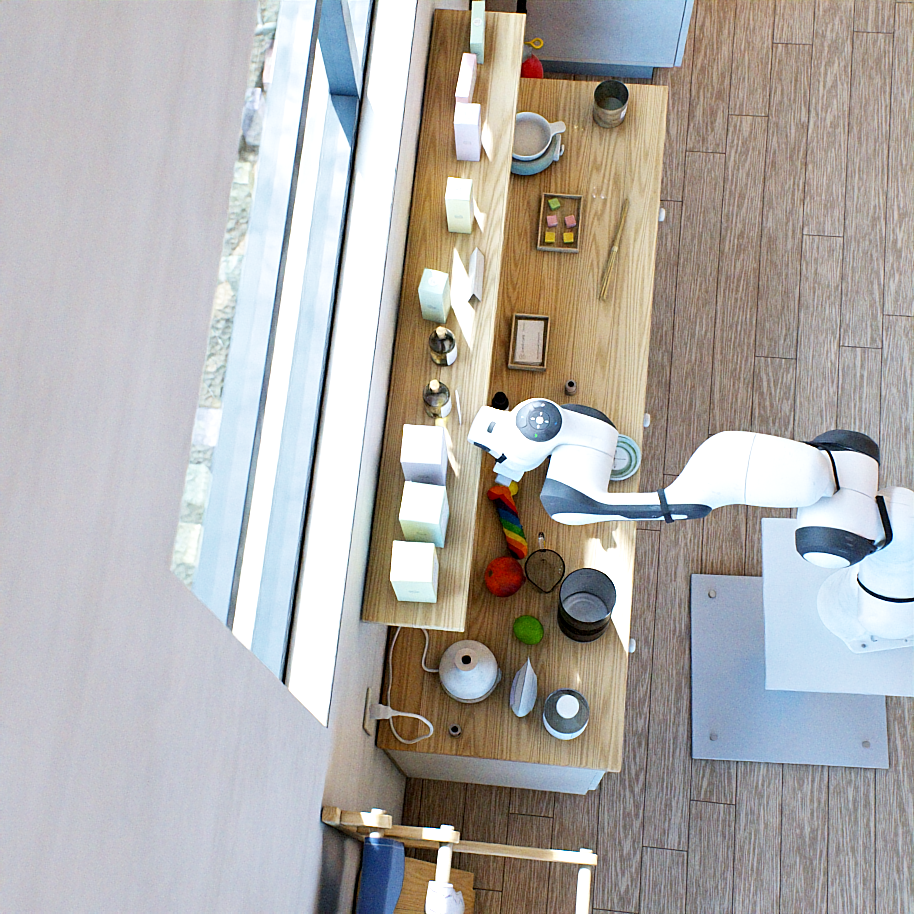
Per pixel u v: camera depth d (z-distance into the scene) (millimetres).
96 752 1005
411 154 2546
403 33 2427
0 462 787
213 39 1157
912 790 3493
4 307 775
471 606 2827
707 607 3624
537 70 3648
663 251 3922
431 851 3493
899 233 3908
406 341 2509
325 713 2106
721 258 3909
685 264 3909
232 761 1460
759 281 3886
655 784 3518
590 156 3098
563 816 3504
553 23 3840
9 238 775
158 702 1155
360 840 2598
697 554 3677
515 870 3473
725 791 3507
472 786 3533
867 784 3500
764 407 3783
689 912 3432
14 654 833
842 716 3536
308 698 2113
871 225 3919
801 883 3441
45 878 925
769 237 3921
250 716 1531
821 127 4008
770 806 3493
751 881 3446
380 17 2438
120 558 1018
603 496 2266
